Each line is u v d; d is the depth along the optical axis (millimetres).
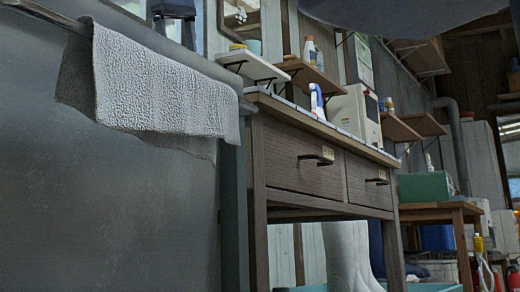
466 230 4464
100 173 596
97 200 587
